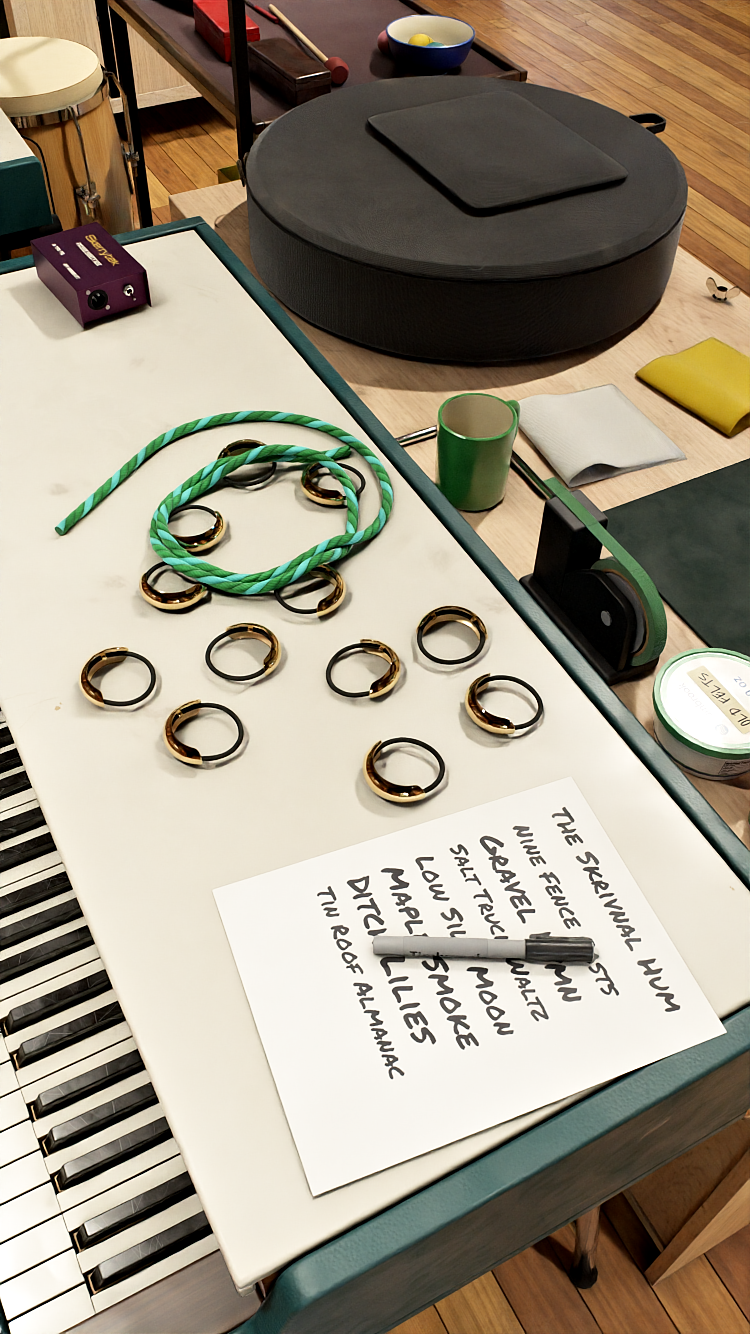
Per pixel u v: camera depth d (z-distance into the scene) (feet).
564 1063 2.282
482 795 2.726
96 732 2.828
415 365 4.399
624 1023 2.341
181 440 3.610
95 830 2.637
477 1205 2.103
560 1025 2.336
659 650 3.175
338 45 6.391
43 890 2.879
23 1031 2.667
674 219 4.418
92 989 2.716
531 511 3.841
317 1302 2.005
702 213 10.619
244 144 5.644
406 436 4.045
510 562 3.673
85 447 3.577
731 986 2.410
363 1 6.876
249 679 2.921
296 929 2.476
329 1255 2.037
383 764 2.781
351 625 3.088
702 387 4.234
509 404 3.718
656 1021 2.345
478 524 3.792
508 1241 2.518
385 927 2.483
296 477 3.499
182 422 3.672
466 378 4.348
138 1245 2.328
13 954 2.797
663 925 2.504
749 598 3.568
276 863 2.589
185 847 2.612
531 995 2.380
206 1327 2.201
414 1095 2.234
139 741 2.812
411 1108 2.216
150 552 3.264
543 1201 2.378
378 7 6.812
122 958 2.425
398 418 4.170
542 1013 2.354
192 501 3.415
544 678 2.976
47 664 2.973
